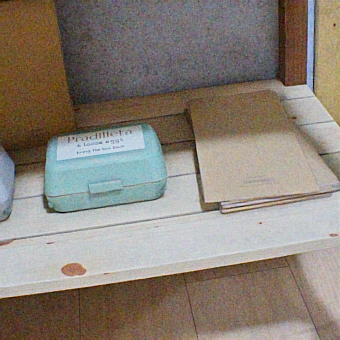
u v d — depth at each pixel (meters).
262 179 0.750
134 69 1.008
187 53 1.005
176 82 1.031
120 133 0.780
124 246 0.698
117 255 0.685
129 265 0.669
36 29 0.816
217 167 0.783
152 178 0.743
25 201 0.792
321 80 1.049
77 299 1.053
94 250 0.696
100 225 0.736
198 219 0.728
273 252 0.679
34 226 0.744
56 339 0.976
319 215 0.713
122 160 0.733
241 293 1.032
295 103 0.958
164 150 0.870
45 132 0.902
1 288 0.656
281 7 0.955
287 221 0.709
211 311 1.003
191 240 0.696
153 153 0.739
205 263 0.674
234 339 0.946
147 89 1.031
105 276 0.665
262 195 0.722
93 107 1.008
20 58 0.833
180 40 0.991
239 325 0.970
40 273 0.669
